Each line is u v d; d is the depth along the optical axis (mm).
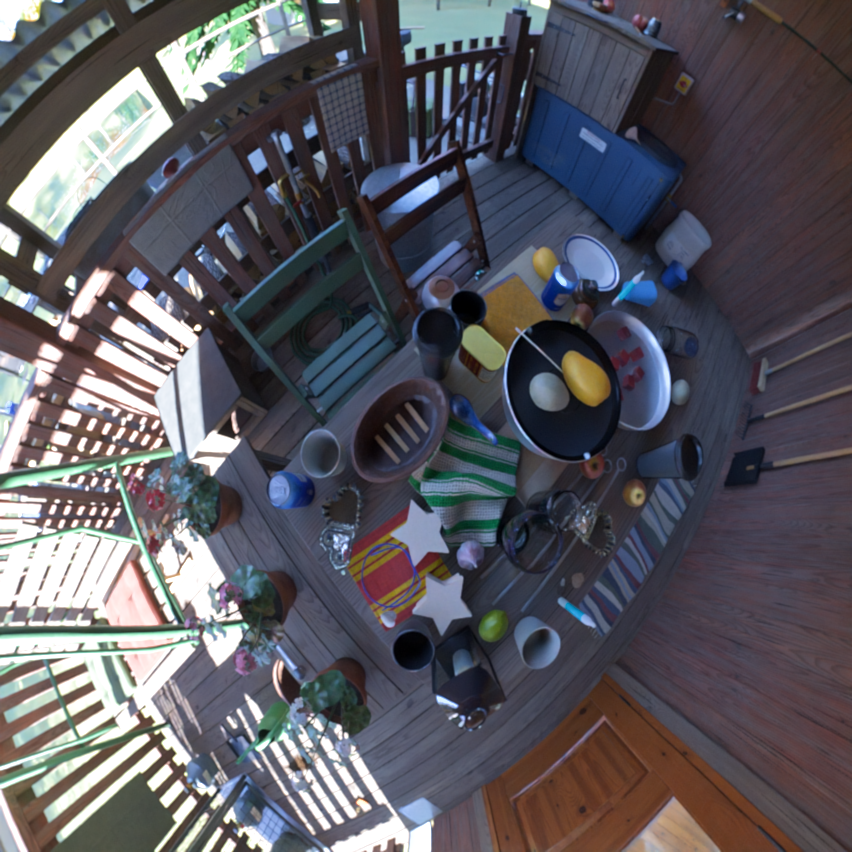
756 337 1360
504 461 604
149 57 277
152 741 809
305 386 935
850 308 565
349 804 954
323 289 756
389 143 1128
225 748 993
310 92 688
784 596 500
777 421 977
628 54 662
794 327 997
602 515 592
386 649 732
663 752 524
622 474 610
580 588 561
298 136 816
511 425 545
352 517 597
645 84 788
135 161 462
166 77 357
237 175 756
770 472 890
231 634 1171
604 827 437
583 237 726
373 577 571
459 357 645
